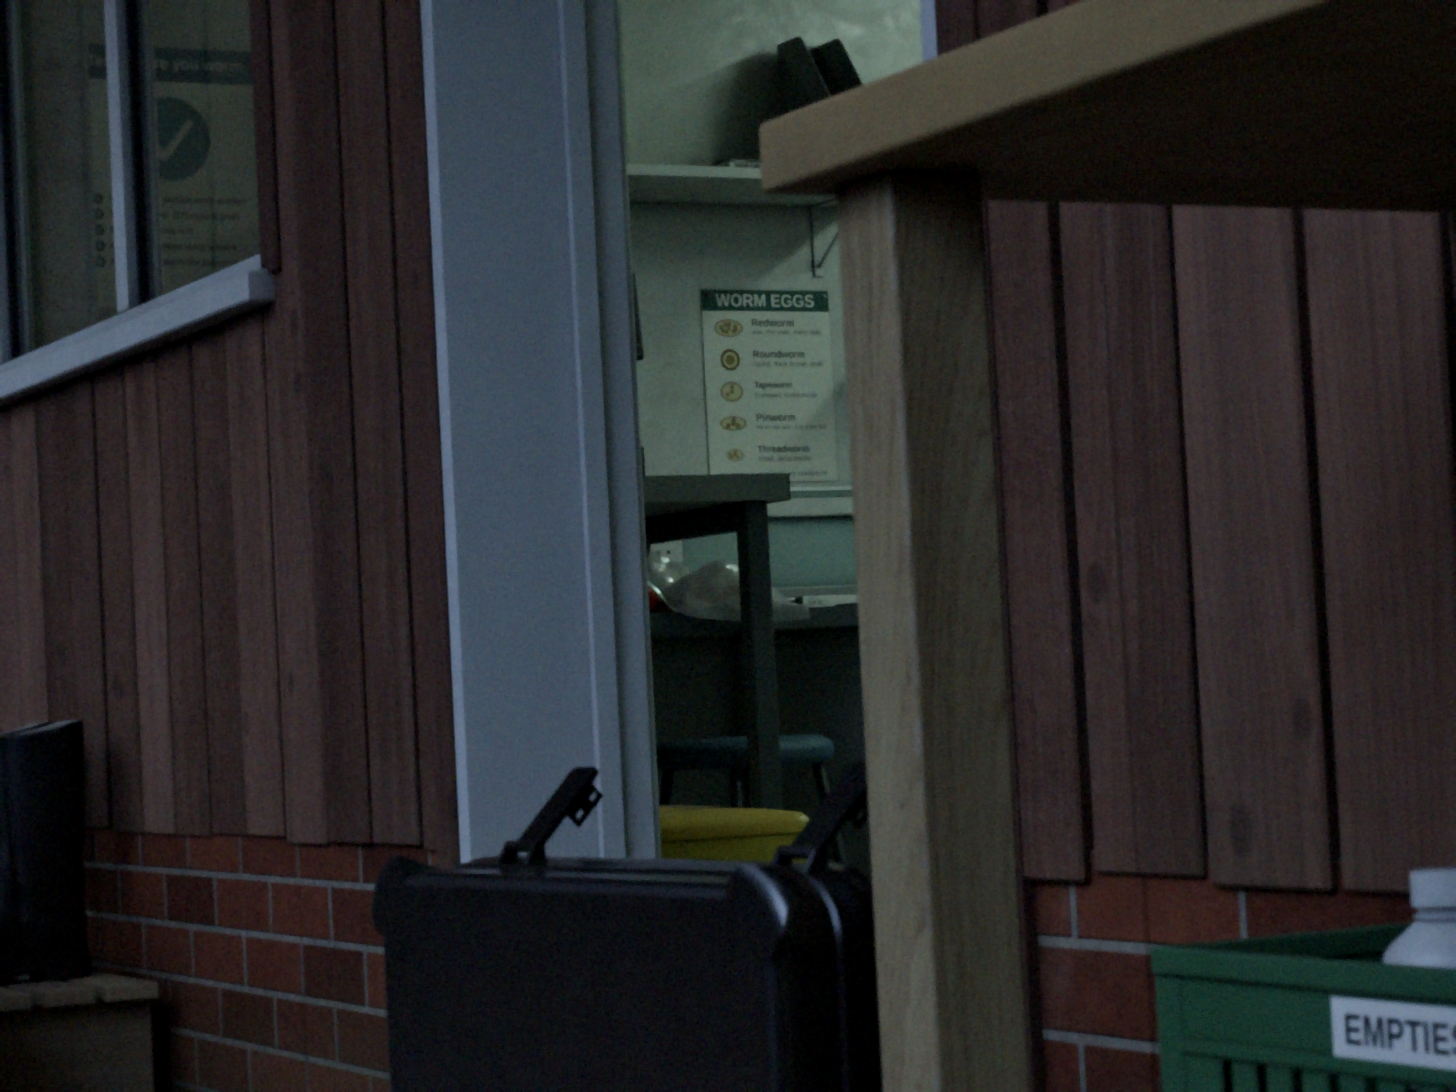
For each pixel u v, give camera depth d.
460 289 3.700
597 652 3.736
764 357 6.822
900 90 1.684
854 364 1.794
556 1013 1.997
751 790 4.745
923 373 1.759
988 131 1.652
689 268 6.758
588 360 3.754
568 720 3.728
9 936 4.718
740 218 6.820
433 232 3.713
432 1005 2.127
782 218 6.865
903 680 1.756
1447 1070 1.502
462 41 3.720
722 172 6.455
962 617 1.761
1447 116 1.677
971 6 2.673
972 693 1.761
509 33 3.747
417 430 3.757
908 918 1.757
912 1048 1.757
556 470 3.740
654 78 6.748
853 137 1.728
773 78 6.876
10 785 4.745
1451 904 1.654
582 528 3.751
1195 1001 1.679
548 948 2.004
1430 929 1.656
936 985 1.740
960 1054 1.744
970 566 1.765
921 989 1.747
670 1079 1.893
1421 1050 1.520
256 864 4.337
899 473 1.754
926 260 1.764
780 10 6.894
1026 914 2.641
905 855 1.758
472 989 2.083
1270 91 1.578
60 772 4.765
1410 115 1.668
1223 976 1.652
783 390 6.838
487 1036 2.068
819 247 6.895
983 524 1.770
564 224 3.764
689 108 6.781
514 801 3.691
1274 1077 1.622
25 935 4.731
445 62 3.709
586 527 3.743
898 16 7.025
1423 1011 1.518
